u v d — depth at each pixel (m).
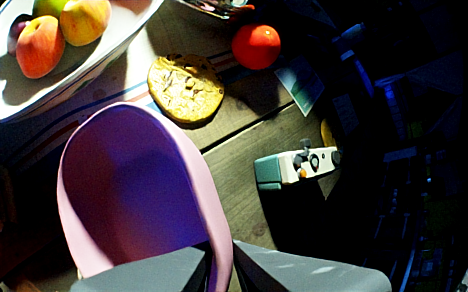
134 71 0.177
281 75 0.315
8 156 0.059
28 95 0.074
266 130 0.266
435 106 3.227
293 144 0.291
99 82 0.150
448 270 0.469
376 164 2.549
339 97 0.438
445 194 1.365
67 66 0.117
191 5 0.184
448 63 1.453
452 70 1.426
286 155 0.187
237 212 0.213
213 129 0.220
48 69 0.089
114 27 0.146
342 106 0.436
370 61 4.220
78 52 0.126
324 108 0.375
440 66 1.666
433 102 3.254
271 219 0.237
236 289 0.184
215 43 0.250
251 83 0.271
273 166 0.204
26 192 0.074
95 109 0.145
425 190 1.701
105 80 0.155
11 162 0.062
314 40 0.419
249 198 0.226
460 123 1.613
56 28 0.073
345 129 0.414
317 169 0.210
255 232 0.219
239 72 0.261
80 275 0.087
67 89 0.077
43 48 0.066
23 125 0.081
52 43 0.075
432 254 0.928
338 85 0.459
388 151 3.198
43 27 0.055
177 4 0.188
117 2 0.146
